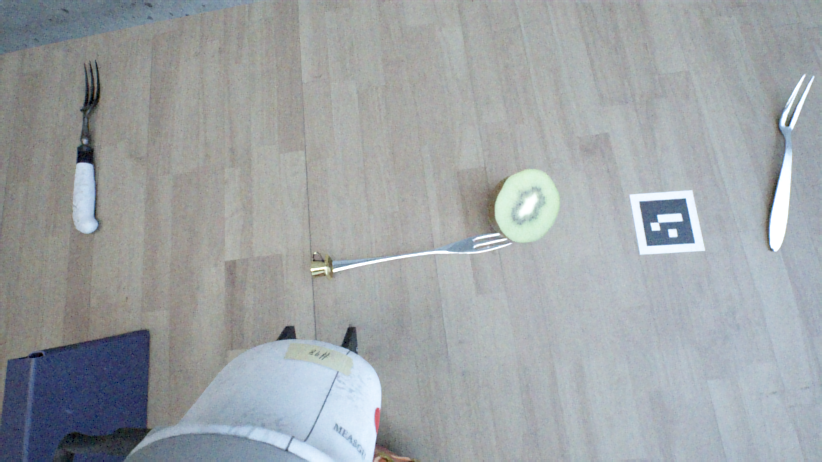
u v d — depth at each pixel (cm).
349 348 15.2
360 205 28.3
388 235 27.6
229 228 29.0
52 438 20.2
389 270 27.0
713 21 28.2
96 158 31.7
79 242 30.2
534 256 26.1
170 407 26.7
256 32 32.5
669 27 28.5
